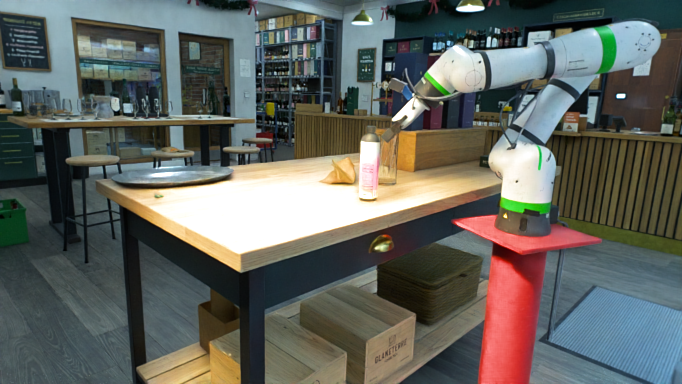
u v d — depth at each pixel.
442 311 1.820
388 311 1.521
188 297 2.408
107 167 5.940
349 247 1.071
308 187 1.347
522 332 1.247
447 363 1.875
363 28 8.293
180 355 1.533
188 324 2.127
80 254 2.990
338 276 1.059
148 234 1.249
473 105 2.059
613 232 3.641
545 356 1.951
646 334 2.155
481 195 1.433
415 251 2.073
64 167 3.167
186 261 1.082
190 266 1.069
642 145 3.411
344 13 8.595
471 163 1.983
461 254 2.052
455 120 1.966
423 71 1.726
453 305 1.885
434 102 1.305
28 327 2.060
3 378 1.695
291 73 9.422
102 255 2.984
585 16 5.602
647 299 2.563
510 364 1.271
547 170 1.158
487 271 2.908
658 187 3.372
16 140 4.824
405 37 7.234
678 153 3.257
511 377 1.278
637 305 2.466
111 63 5.828
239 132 7.365
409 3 7.486
